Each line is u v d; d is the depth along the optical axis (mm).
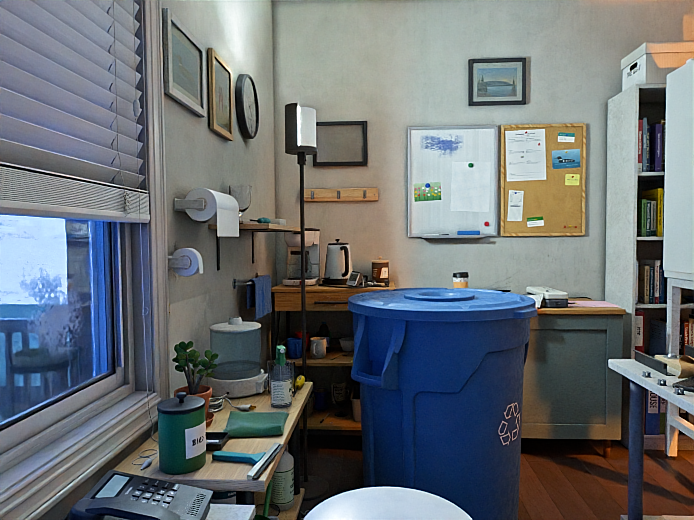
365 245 2866
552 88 2765
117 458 1157
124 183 1230
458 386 1583
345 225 2867
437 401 1607
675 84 2301
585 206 2783
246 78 2155
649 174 2459
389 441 1697
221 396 1527
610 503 2021
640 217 2514
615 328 2357
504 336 1615
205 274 1738
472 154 2795
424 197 2821
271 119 2796
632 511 1500
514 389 1694
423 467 1636
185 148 1569
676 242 2300
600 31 2737
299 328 2910
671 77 2333
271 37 2809
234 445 1217
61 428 1029
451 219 2818
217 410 1456
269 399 1566
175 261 1401
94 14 1092
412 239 2848
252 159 2380
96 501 836
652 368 1433
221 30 1930
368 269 2871
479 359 1585
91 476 1053
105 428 1092
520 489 2139
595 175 2772
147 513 824
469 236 2767
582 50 2747
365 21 2810
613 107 2669
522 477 2245
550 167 2773
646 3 2716
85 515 810
